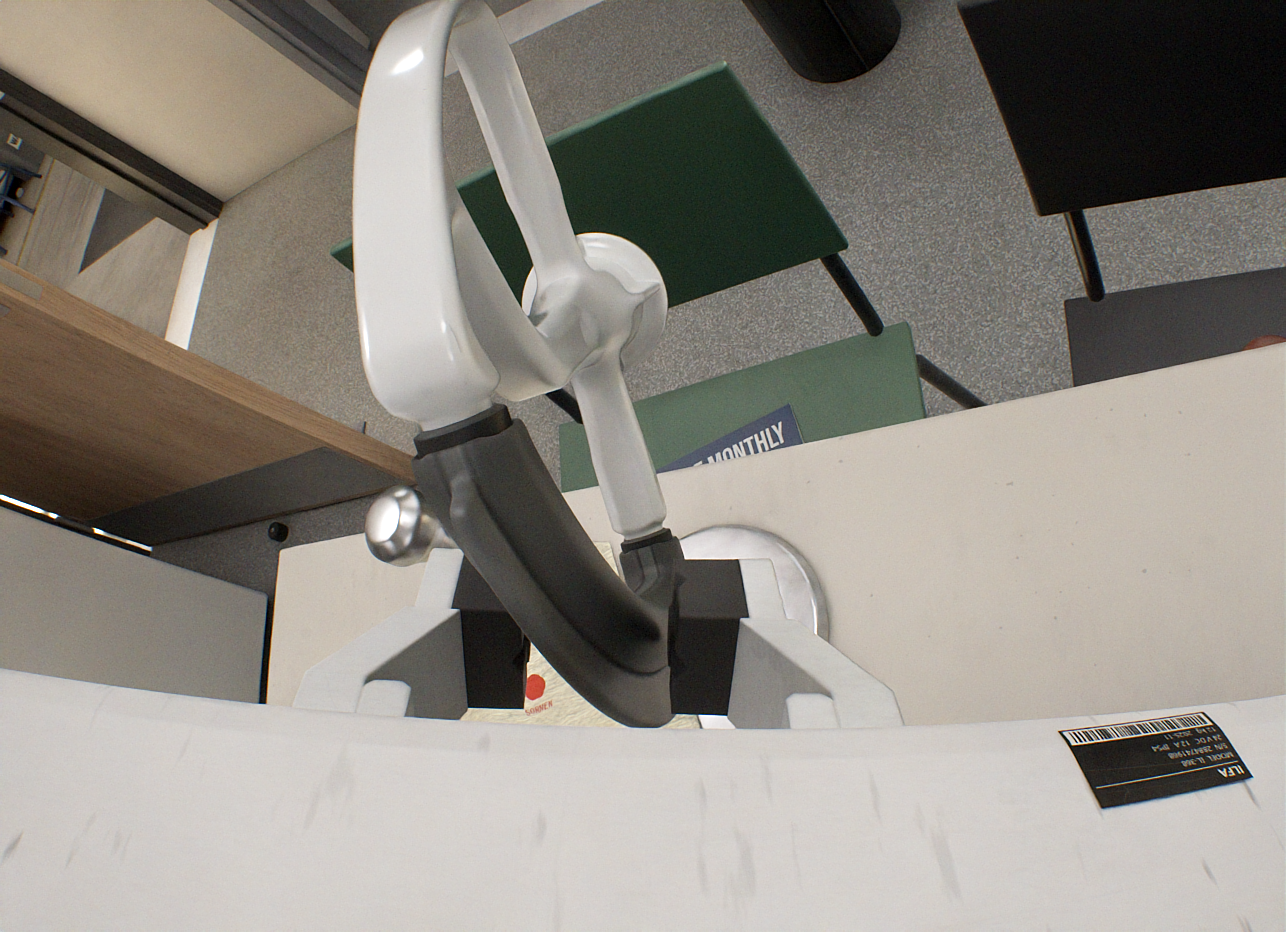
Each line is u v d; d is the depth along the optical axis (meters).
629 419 0.202
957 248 1.426
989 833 0.085
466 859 0.081
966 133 1.478
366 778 0.088
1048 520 0.526
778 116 1.694
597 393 0.201
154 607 1.699
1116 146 0.644
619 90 1.940
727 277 0.858
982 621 0.529
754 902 0.078
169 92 2.272
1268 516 0.456
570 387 1.743
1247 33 0.519
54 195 3.969
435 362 0.095
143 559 1.699
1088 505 0.516
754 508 0.630
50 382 1.417
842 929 0.076
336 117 2.439
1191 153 0.630
